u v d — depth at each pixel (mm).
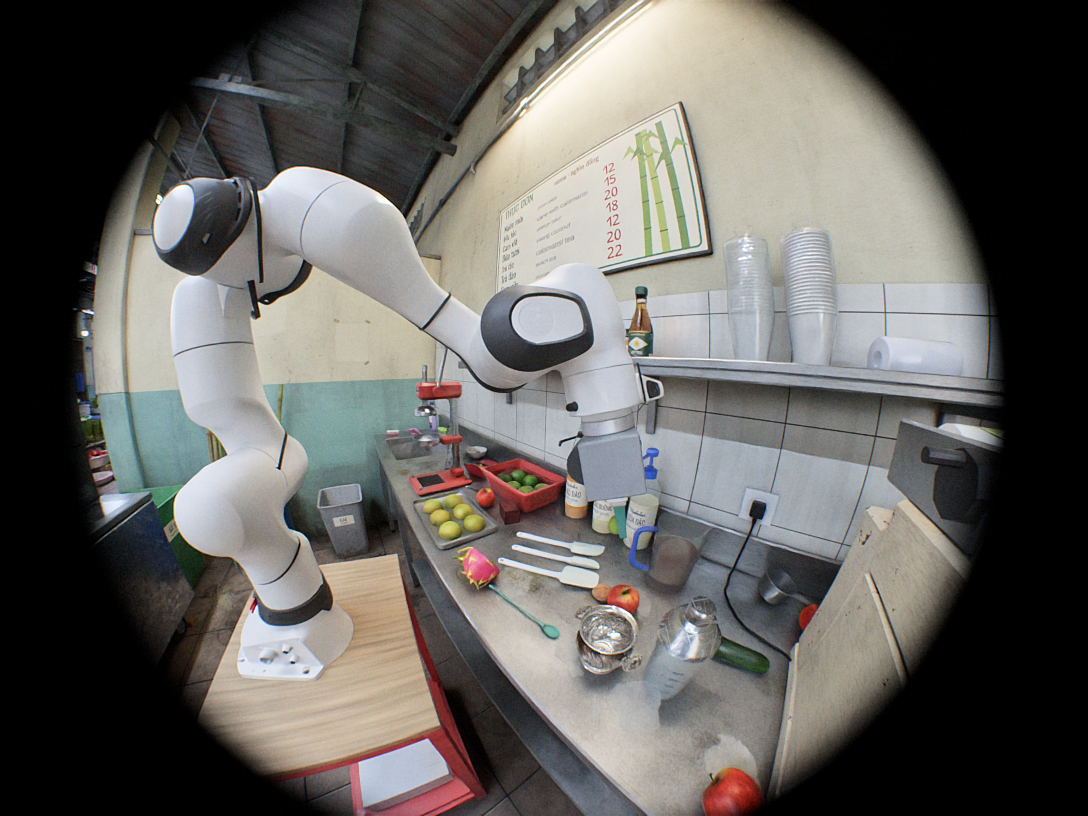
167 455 730
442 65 1134
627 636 313
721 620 332
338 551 1294
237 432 217
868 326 258
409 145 2047
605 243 729
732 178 411
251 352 221
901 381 151
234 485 162
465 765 218
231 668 142
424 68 1145
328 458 1539
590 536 688
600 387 258
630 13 387
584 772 297
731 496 503
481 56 1083
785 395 408
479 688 677
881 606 89
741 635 286
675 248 560
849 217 243
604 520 690
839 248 276
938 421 161
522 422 1148
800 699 118
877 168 167
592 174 722
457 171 1748
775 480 422
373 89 1180
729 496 507
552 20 705
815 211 293
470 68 1190
